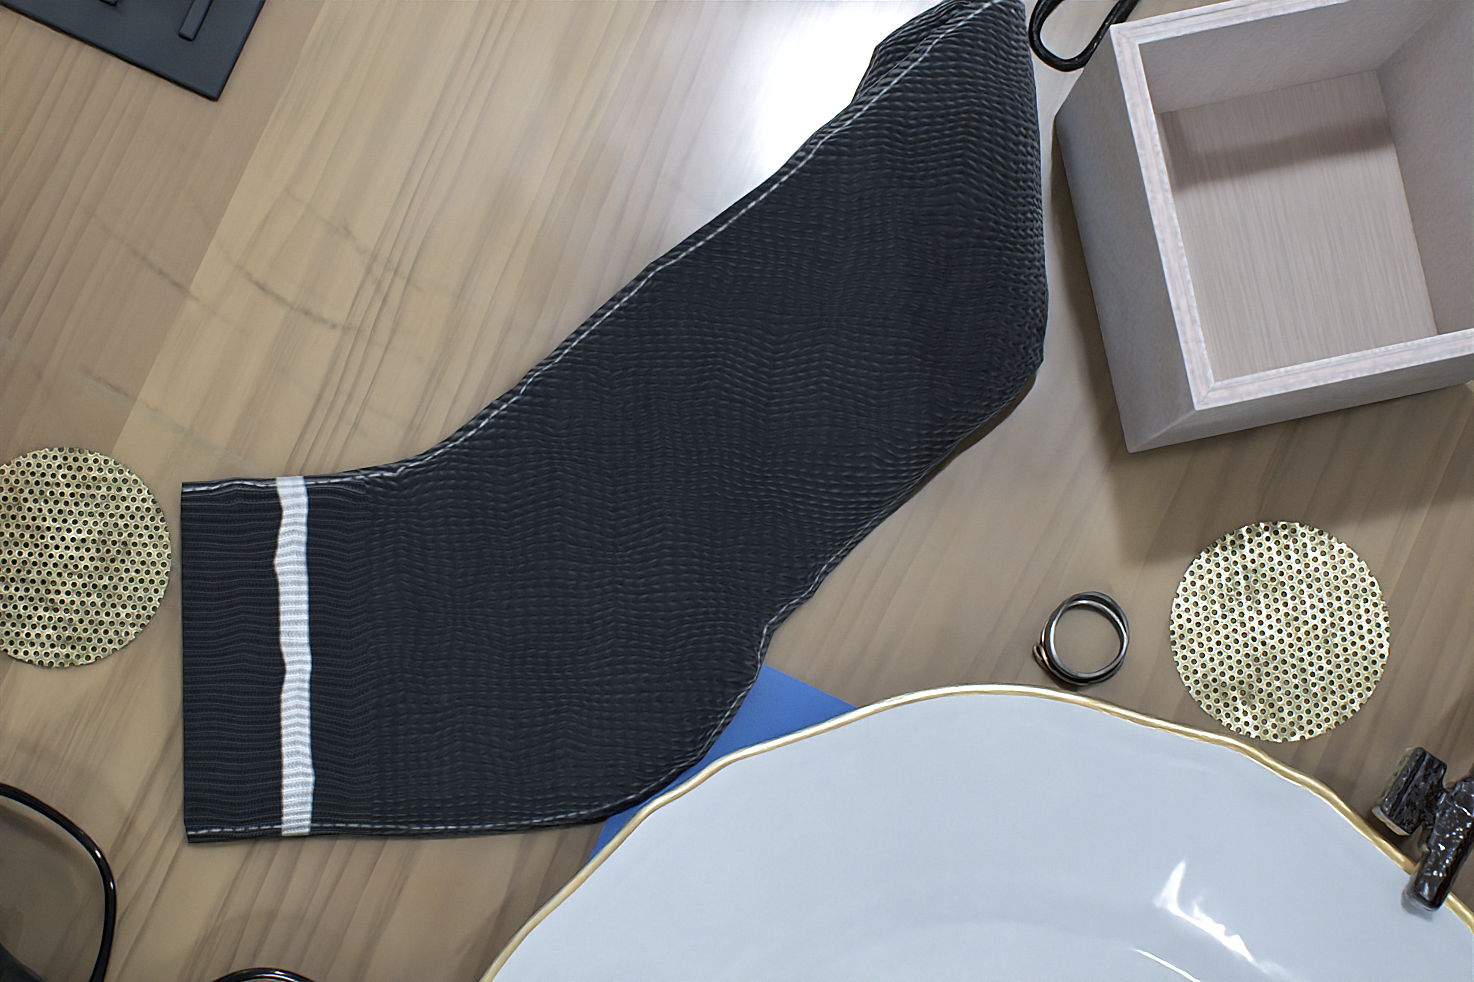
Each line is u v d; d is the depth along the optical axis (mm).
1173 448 785
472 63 794
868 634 780
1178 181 787
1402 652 780
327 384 786
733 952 757
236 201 791
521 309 788
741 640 770
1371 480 784
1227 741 754
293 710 770
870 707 755
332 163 791
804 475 769
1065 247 789
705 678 768
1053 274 789
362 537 773
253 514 774
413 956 773
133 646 780
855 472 768
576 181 791
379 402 786
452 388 786
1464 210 739
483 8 795
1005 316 763
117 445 785
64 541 781
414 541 773
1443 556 782
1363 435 785
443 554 773
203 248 789
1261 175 787
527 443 776
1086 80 734
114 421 785
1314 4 693
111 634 779
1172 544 782
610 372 774
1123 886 759
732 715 773
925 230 762
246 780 768
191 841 771
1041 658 777
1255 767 754
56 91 793
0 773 777
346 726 769
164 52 791
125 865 775
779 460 768
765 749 754
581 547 773
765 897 757
